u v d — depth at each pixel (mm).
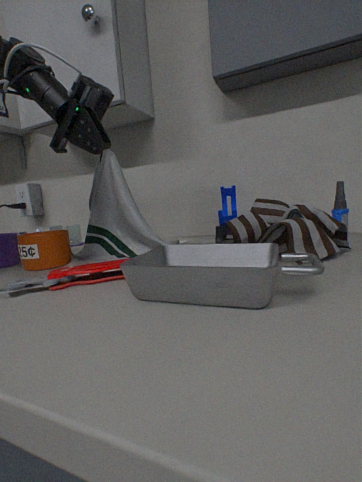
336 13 441
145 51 669
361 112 520
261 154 610
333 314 192
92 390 132
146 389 129
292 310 204
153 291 236
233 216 471
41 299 278
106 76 576
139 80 639
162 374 140
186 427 106
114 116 667
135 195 772
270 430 101
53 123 688
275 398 117
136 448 99
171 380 135
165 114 694
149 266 228
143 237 447
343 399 114
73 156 849
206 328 187
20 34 663
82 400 125
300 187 586
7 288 288
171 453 95
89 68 592
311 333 169
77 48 597
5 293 311
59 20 606
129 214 444
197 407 116
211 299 218
